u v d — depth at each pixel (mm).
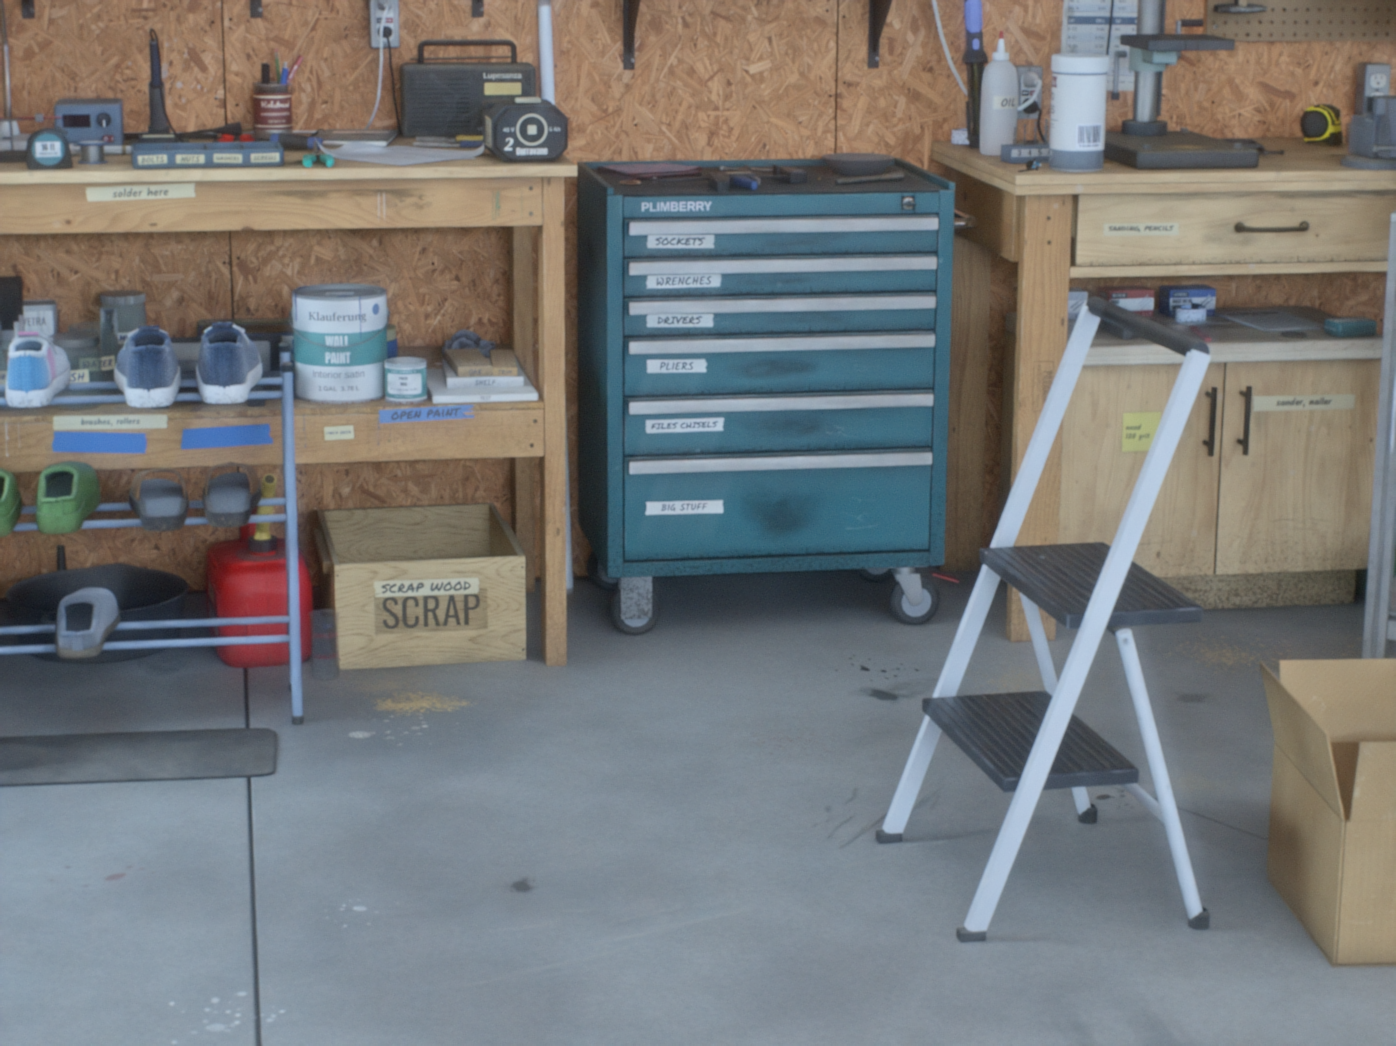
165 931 3820
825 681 4996
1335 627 5369
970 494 5731
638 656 5143
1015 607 5233
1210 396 5268
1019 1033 3508
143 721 4740
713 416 5159
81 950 3752
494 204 4854
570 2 5404
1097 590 3731
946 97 5579
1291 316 5540
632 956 3745
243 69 5326
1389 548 4877
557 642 5065
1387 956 3721
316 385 4929
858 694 4920
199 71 5312
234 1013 3552
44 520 4525
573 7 5407
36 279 5352
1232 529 5375
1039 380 5134
